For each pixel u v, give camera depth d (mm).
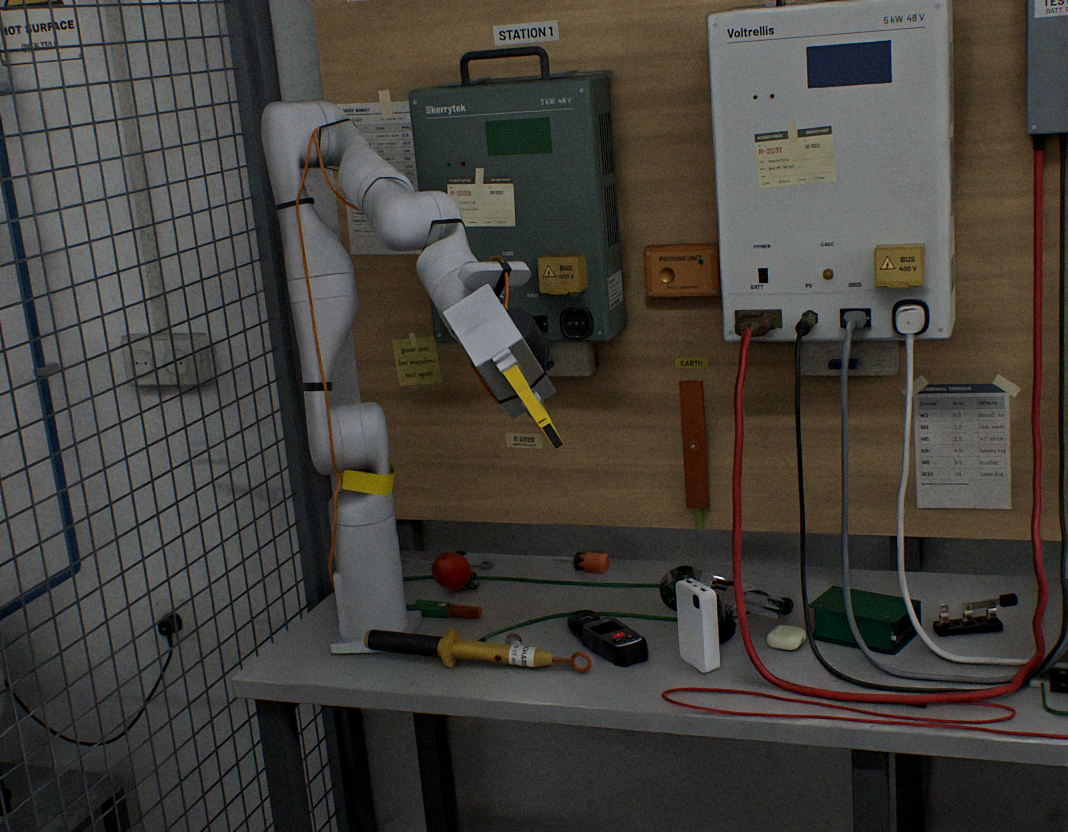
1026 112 1848
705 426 2180
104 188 1935
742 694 1816
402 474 2376
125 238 2513
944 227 1839
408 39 2164
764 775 2397
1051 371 1993
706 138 2059
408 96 2040
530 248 2040
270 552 2597
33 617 2824
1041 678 1775
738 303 1954
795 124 1862
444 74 2160
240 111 2280
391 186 1785
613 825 2521
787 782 2386
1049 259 1953
